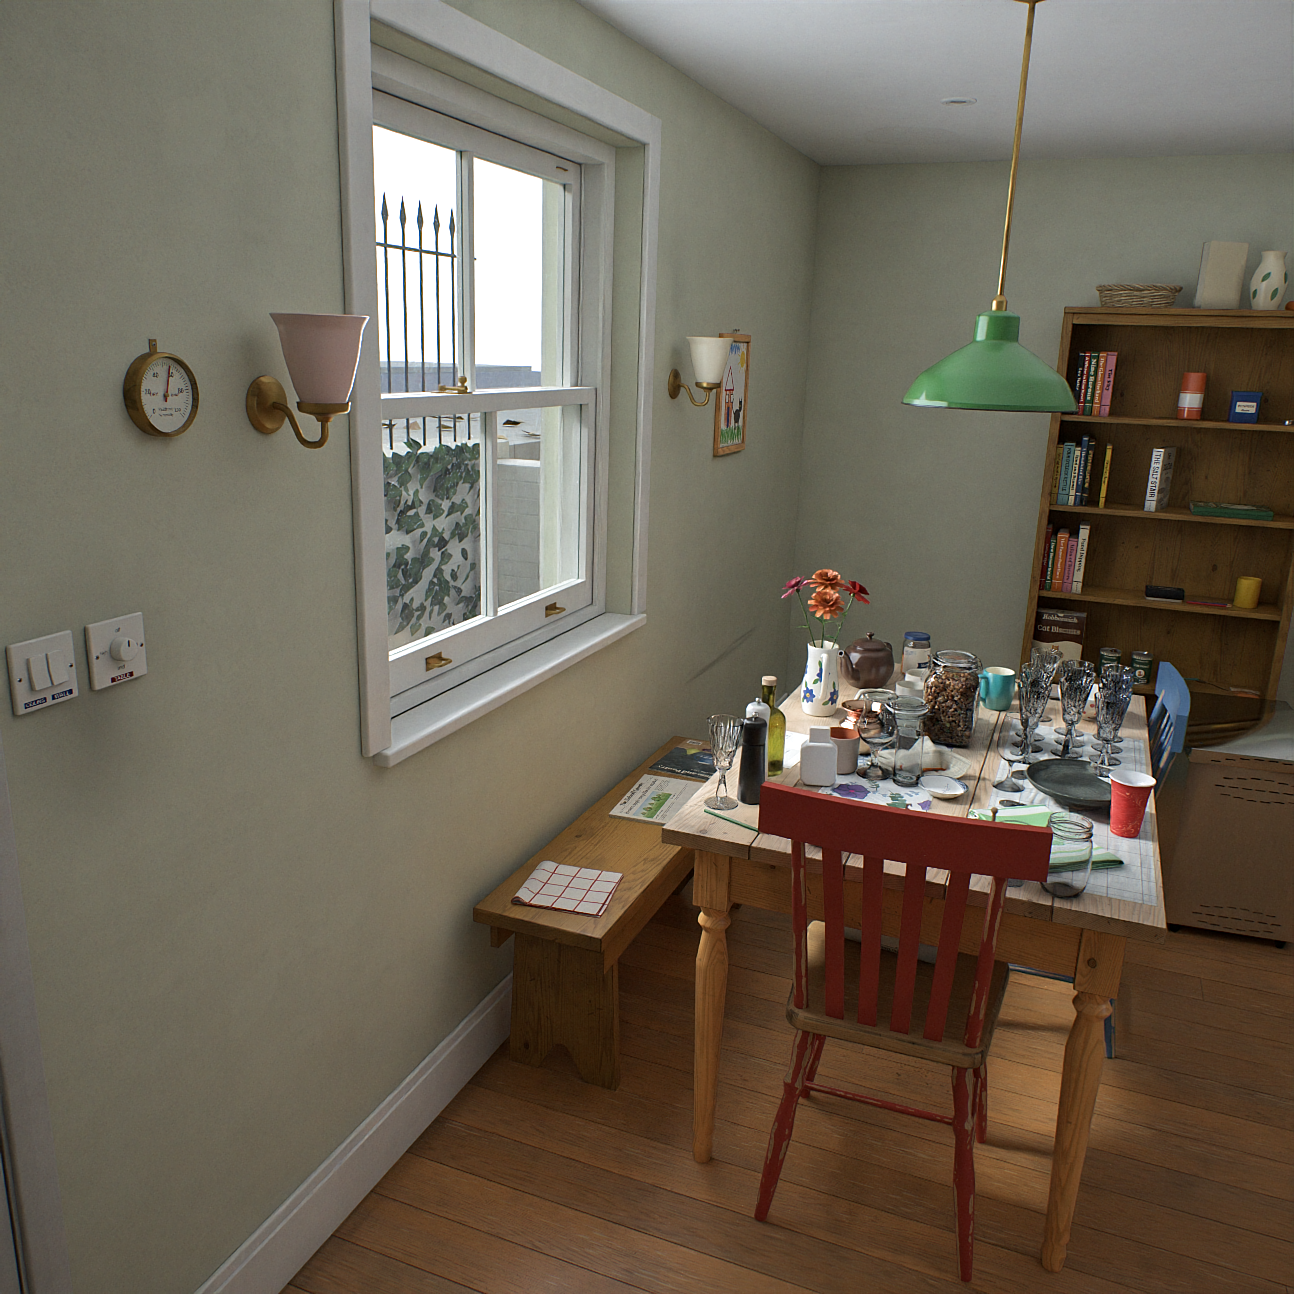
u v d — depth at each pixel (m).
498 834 2.501
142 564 1.457
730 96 3.180
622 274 2.851
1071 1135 1.930
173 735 1.547
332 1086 2.018
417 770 2.149
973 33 2.481
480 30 1.995
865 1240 2.073
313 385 1.546
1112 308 3.787
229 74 1.489
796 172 4.016
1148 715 4.293
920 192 4.200
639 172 2.774
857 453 4.515
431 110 2.181
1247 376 3.906
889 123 3.480
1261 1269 2.036
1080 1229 2.116
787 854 1.947
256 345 1.600
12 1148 1.376
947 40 2.543
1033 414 4.230
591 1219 2.101
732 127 3.332
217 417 1.547
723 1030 2.696
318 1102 1.983
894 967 2.155
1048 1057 2.633
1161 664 2.776
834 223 4.343
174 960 1.605
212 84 1.464
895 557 4.555
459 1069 2.432
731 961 3.001
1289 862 3.088
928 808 2.155
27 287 1.254
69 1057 1.449
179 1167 1.670
